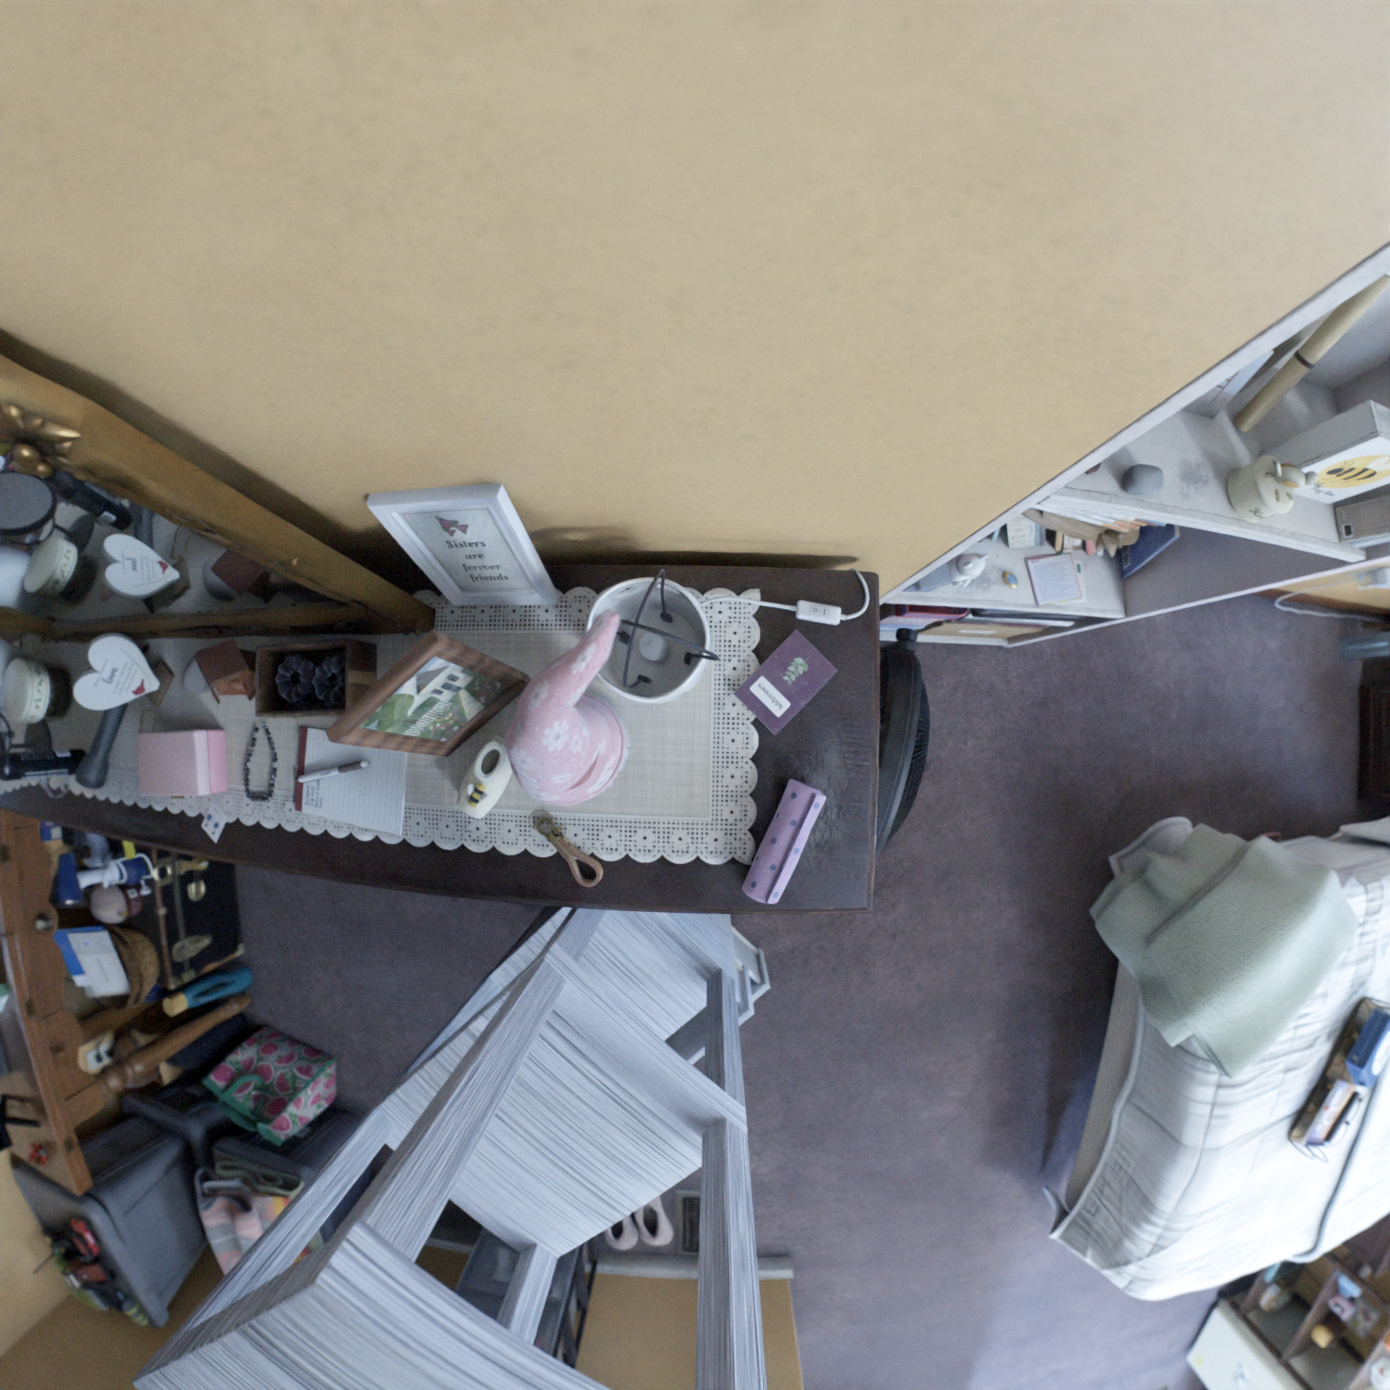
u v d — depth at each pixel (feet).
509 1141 1.650
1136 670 4.692
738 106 0.420
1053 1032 4.549
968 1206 4.461
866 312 0.762
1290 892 2.594
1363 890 2.663
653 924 2.911
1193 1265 2.537
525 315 0.772
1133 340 0.709
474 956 4.569
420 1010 4.542
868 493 1.525
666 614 1.917
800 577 2.128
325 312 0.686
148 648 2.104
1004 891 4.608
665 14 0.315
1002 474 1.311
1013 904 4.603
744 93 0.403
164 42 0.214
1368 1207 2.353
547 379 0.968
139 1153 2.841
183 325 0.622
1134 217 0.474
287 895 4.577
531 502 1.630
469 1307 0.575
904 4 0.289
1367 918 2.609
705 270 0.687
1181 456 1.416
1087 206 0.480
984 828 4.631
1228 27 0.212
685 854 2.081
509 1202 1.637
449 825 2.081
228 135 0.343
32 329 0.490
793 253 0.646
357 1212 0.624
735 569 2.128
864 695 2.111
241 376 0.802
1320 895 2.474
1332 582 3.918
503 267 0.657
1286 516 1.412
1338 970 2.584
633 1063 1.667
